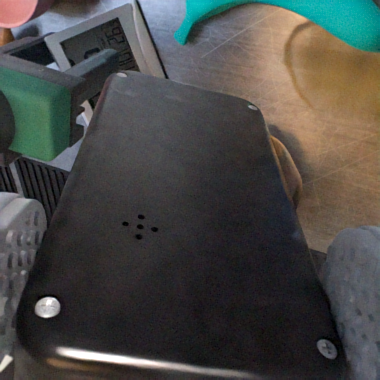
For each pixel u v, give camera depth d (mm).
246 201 106
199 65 400
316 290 87
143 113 129
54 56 360
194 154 117
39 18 452
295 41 348
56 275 72
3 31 443
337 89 355
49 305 68
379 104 347
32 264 81
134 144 113
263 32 355
